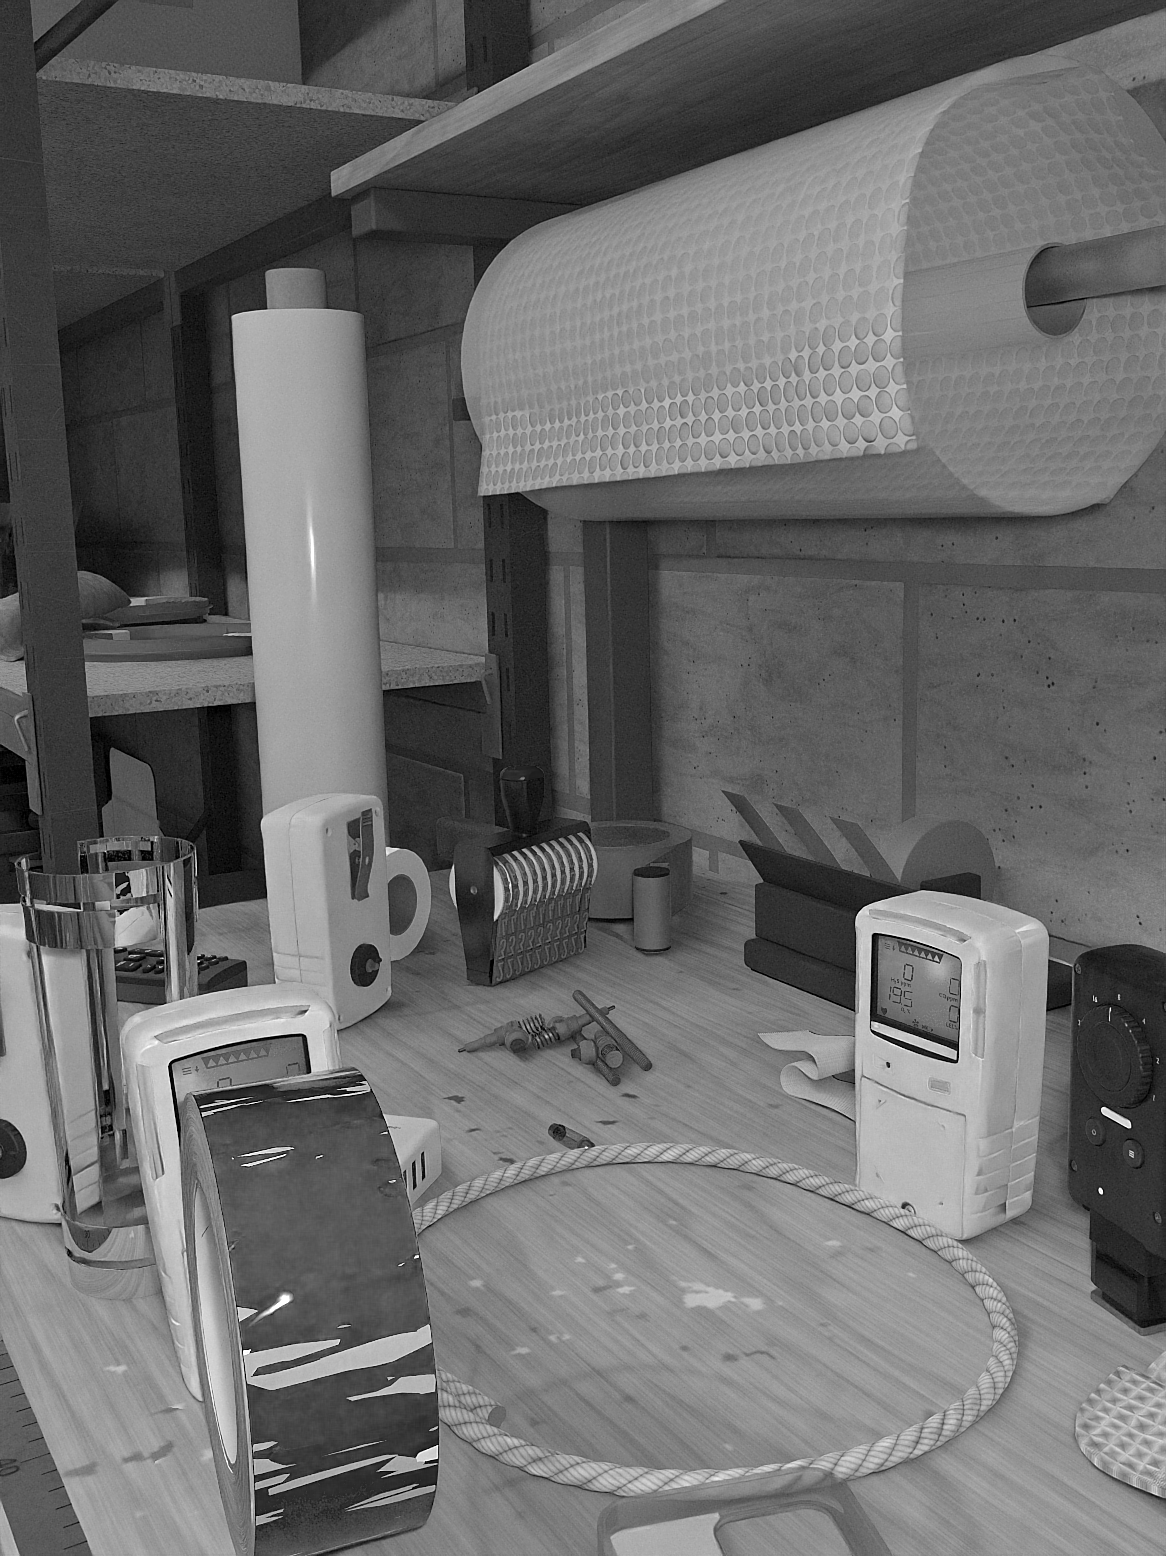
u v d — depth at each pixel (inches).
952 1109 23.68
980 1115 23.38
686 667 49.00
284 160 58.64
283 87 50.59
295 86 50.79
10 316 45.35
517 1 52.20
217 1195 15.83
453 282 59.87
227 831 90.11
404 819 69.75
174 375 86.94
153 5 52.07
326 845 33.54
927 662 39.50
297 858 33.61
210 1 52.90
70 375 115.08
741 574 46.00
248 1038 19.99
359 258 67.25
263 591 42.20
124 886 21.91
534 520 55.10
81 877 21.74
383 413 67.01
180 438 87.26
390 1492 15.81
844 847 43.20
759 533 44.93
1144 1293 21.15
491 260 53.58
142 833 76.03
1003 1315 21.31
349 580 42.21
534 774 37.95
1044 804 36.57
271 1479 15.14
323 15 67.81
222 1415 18.04
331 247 69.93
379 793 43.86
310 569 41.70
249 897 62.94
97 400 108.95
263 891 63.87
